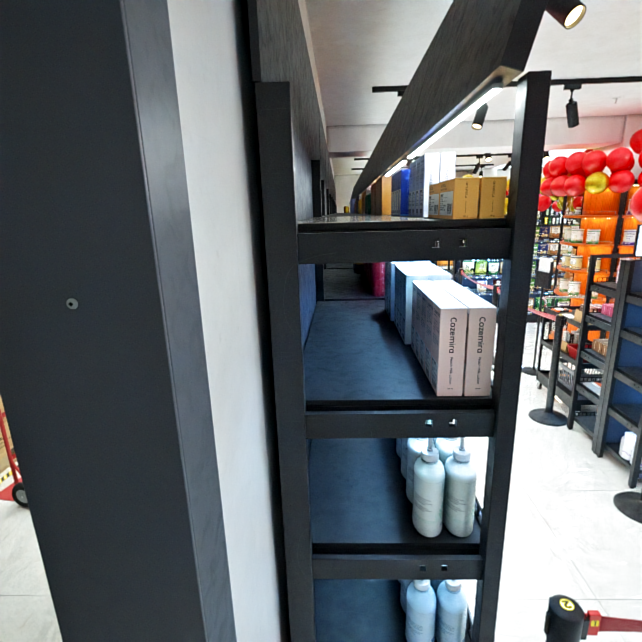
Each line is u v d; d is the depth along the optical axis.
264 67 0.592
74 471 0.323
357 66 2.723
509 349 0.654
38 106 0.256
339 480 0.993
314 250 0.635
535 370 4.695
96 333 0.293
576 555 2.231
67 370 0.301
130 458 0.319
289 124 0.582
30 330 0.294
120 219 0.272
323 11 1.966
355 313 1.342
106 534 0.338
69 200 0.270
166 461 0.318
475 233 0.621
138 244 0.276
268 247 0.627
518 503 2.635
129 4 0.250
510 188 0.618
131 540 0.339
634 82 3.135
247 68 0.629
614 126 4.473
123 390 0.304
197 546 0.347
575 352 3.634
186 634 0.363
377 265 1.563
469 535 0.814
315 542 0.808
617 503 2.582
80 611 0.360
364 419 0.707
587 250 4.973
